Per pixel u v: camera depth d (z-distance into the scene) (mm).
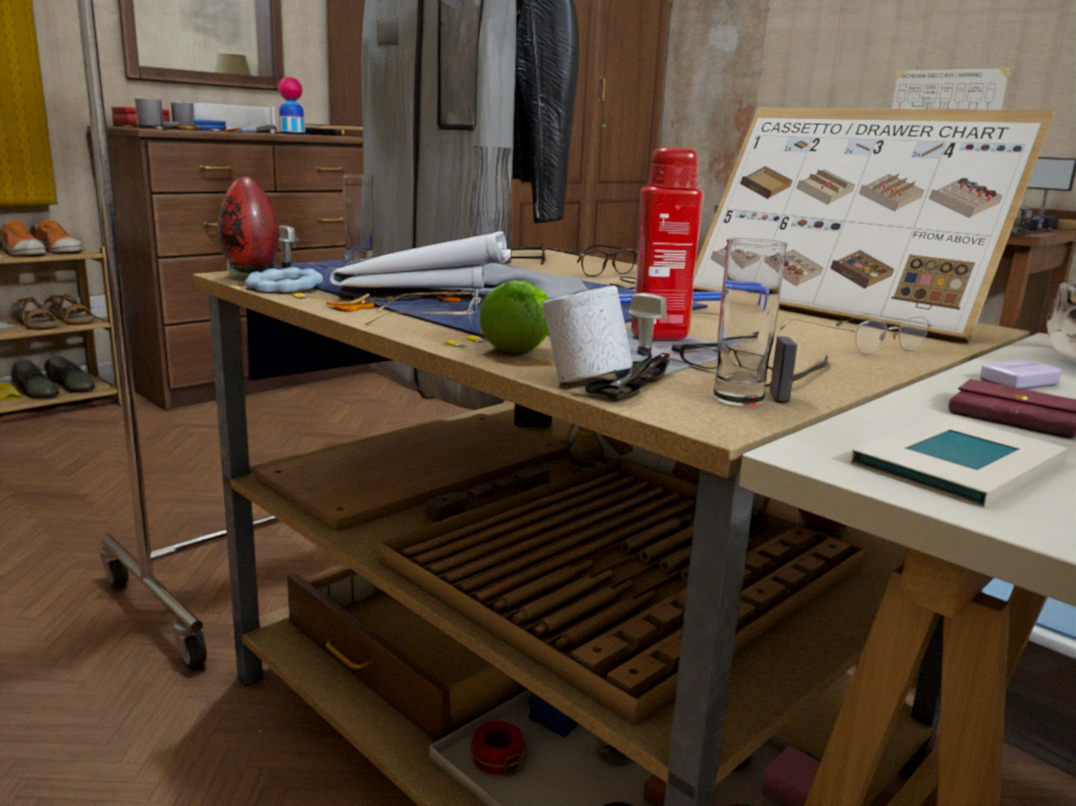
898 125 1218
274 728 1431
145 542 1664
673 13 4102
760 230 1310
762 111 1375
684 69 4115
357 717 1302
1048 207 3124
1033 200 3154
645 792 1153
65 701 1475
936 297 1112
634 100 4042
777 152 1333
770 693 918
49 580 1856
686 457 692
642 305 916
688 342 1001
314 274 1237
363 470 1423
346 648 1402
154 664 1585
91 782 1297
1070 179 2896
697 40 4036
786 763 1179
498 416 1785
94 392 2948
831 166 1266
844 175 1248
